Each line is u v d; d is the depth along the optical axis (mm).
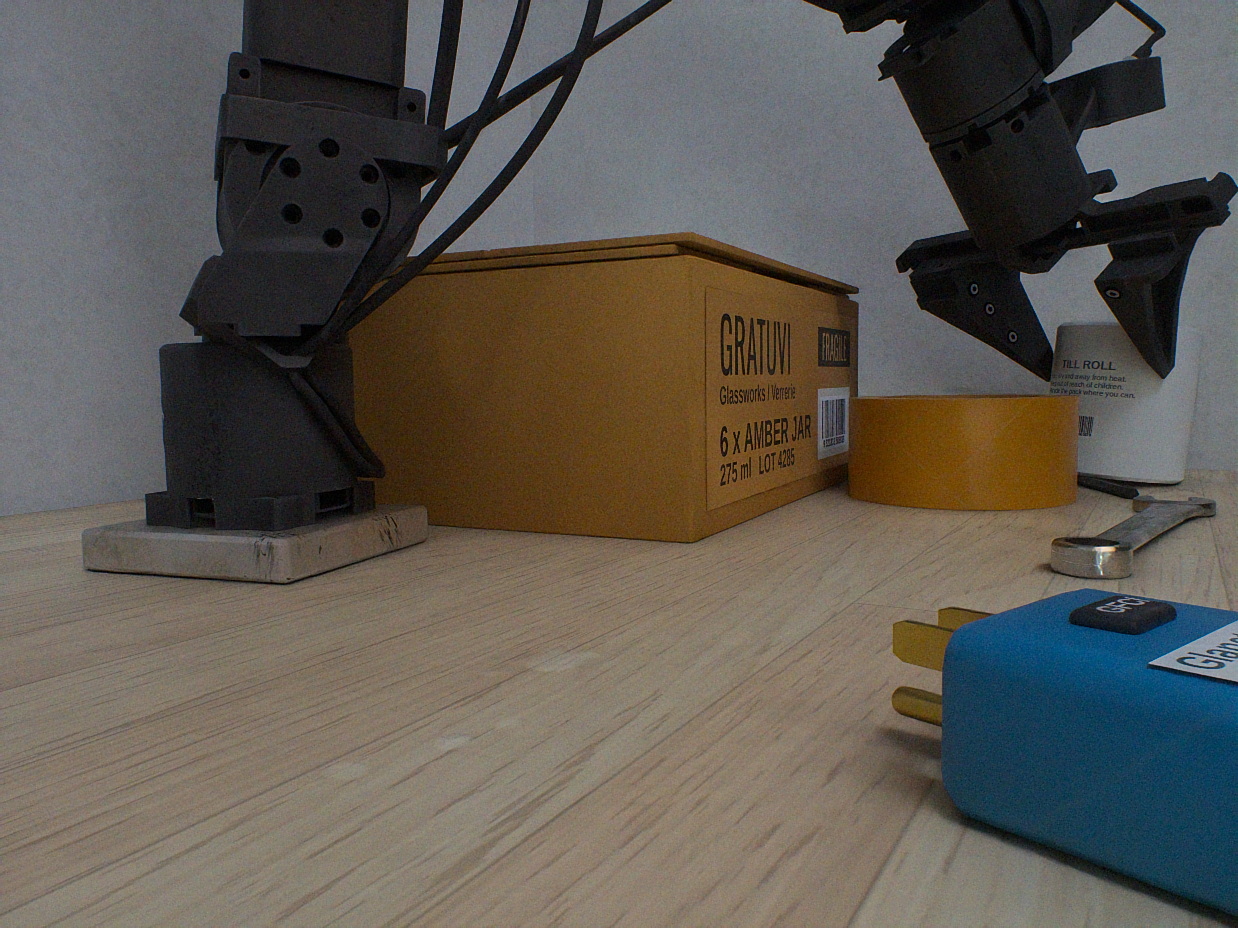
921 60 420
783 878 113
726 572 291
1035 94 438
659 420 343
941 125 440
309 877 115
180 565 293
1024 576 279
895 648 148
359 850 122
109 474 500
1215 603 244
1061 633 122
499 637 221
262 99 291
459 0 312
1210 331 583
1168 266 415
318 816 131
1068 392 506
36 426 467
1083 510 411
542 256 360
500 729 163
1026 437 413
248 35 301
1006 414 411
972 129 445
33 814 134
